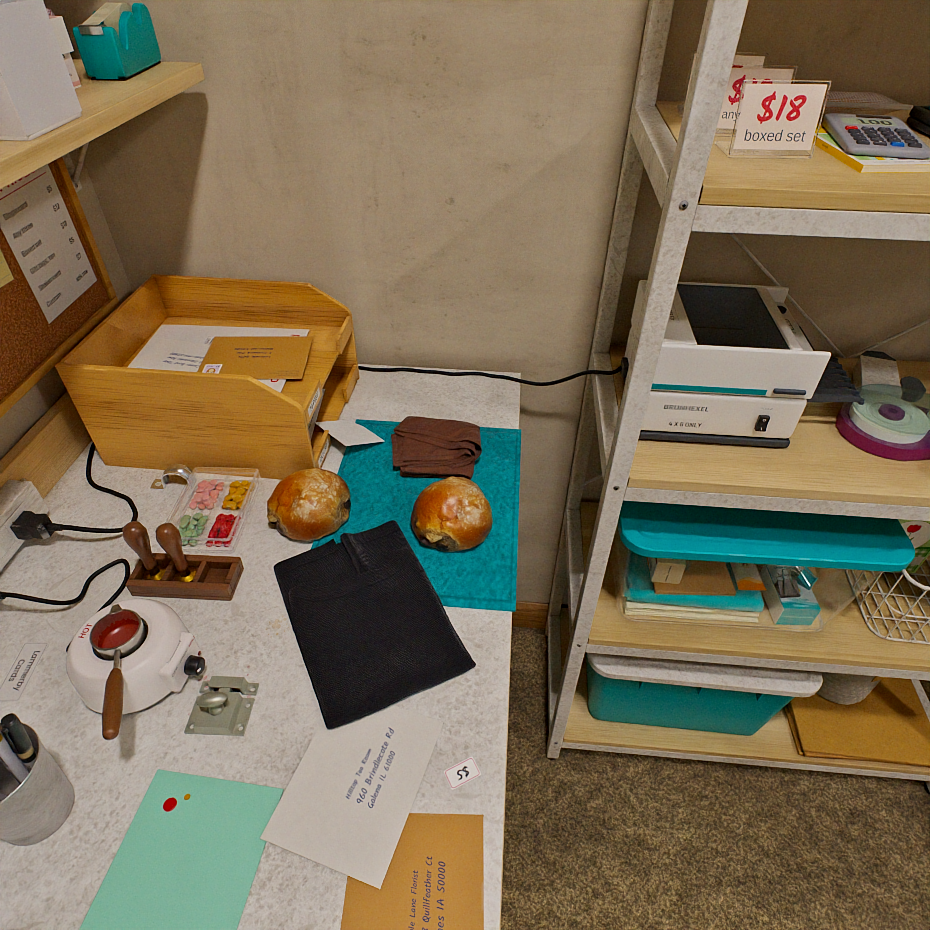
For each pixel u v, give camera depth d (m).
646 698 1.193
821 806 1.265
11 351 0.787
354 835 0.533
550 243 0.930
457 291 0.994
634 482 0.785
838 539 0.893
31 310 0.816
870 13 0.720
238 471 0.859
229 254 0.987
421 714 0.615
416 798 0.558
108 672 0.583
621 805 1.263
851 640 1.024
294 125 0.853
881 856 1.199
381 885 0.507
